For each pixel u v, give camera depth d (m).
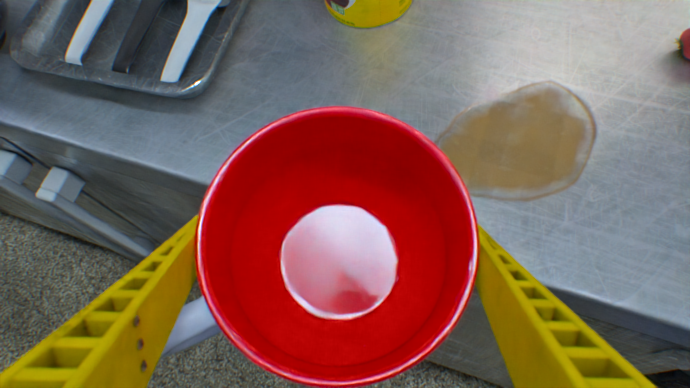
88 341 0.101
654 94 0.350
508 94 0.363
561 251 0.313
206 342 1.120
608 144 0.338
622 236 0.312
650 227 0.313
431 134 0.356
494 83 0.368
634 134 0.339
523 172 0.336
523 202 0.328
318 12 0.414
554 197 0.327
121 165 0.391
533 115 0.353
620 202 0.321
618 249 0.309
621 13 0.380
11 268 1.247
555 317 0.121
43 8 0.403
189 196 0.419
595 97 0.354
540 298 0.128
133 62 0.412
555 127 0.347
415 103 0.368
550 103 0.355
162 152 0.375
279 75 0.392
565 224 0.319
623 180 0.327
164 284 0.130
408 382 1.040
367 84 0.380
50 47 0.413
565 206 0.324
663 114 0.343
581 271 0.307
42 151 0.456
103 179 0.475
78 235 1.068
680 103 0.345
